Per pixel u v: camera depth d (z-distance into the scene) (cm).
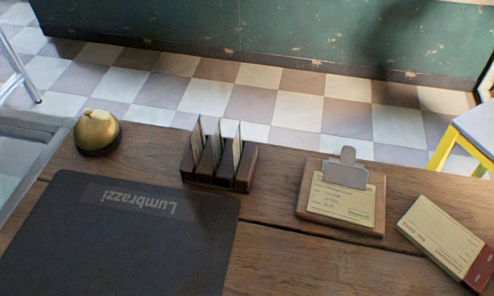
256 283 47.3
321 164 58.3
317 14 202.0
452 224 51.5
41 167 60.9
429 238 50.1
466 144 87.8
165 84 222.2
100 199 55.5
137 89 219.2
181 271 48.1
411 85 220.8
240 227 52.6
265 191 56.7
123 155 61.5
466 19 186.4
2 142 191.6
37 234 51.7
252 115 204.3
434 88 218.9
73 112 206.3
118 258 49.3
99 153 60.6
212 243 50.7
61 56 241.4
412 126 198.3
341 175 55.5
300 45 218.6
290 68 231.3
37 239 51.2
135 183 57.4
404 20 193.8
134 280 47.4
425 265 48.8
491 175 176.5
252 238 51.5
